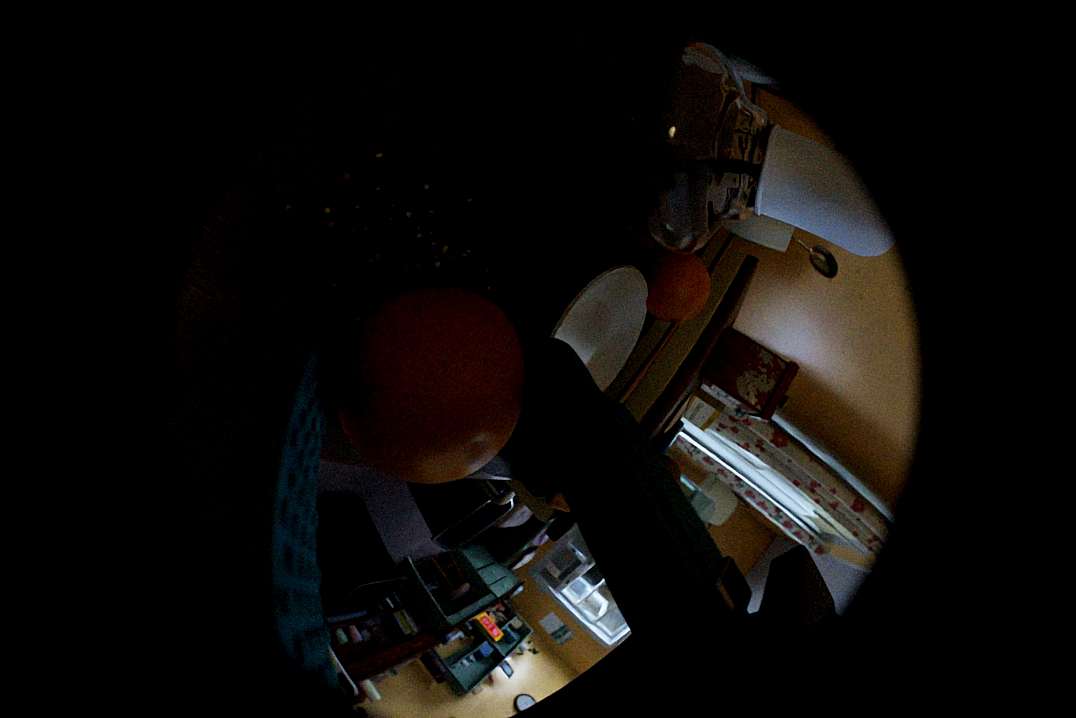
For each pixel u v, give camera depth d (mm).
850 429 325
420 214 58
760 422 503
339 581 637
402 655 969
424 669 1144
